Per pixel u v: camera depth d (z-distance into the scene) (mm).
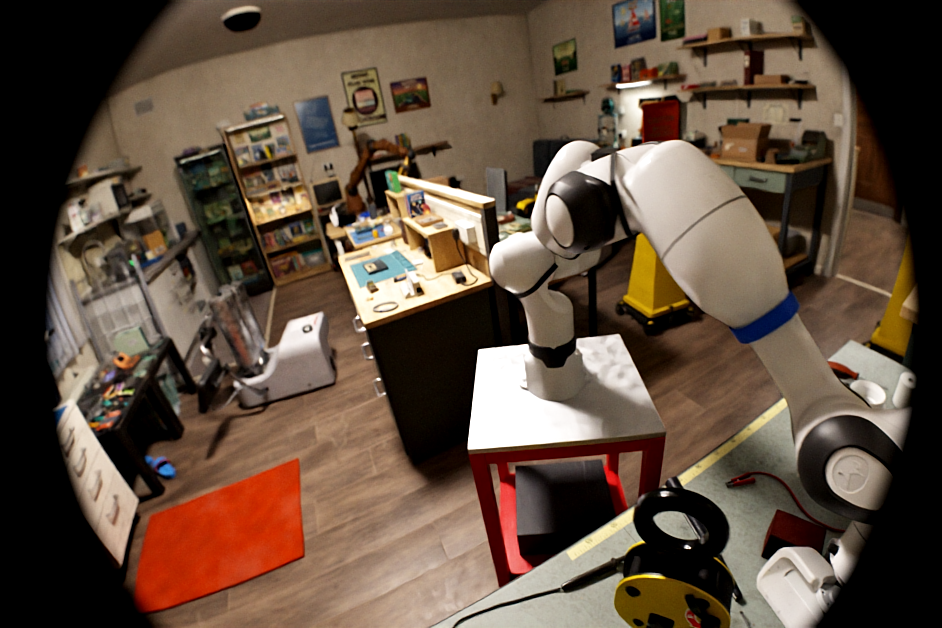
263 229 4593
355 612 1262
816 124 2414
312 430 2171
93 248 2786
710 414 1784
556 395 937
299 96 4278
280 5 2905
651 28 3397
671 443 1685
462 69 4945
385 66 4552
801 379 407
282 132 4313
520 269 792
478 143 5398
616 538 576
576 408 908
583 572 541
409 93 4783
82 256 2583
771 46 2491
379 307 1584
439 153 5220
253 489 1823
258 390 2333
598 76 4248
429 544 1463
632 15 3528
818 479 306
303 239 4603
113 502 1503
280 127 4284
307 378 2461
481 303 1677
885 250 2907
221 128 3804
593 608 494
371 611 1260
